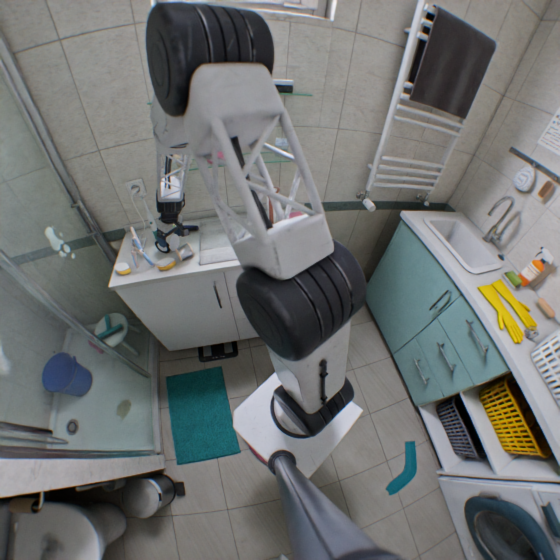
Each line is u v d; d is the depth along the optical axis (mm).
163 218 741
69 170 644
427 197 1195
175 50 133
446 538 770
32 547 370
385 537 818
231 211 253
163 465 986
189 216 1013
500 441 734
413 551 748
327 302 254
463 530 734
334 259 270
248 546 787
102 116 553
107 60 423
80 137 573
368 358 1542
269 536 831
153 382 1260
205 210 1021
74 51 361
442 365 1019
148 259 798
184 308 1025
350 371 1478
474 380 816
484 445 746
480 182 1070
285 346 262
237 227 1004
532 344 656
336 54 586
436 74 589
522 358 617
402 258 1250
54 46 326
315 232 251
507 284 865
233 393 1339
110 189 781
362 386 1414
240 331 1348
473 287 827
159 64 160
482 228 1140
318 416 439
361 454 1139
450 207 1354
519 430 639
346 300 269
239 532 833
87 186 728
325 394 383
